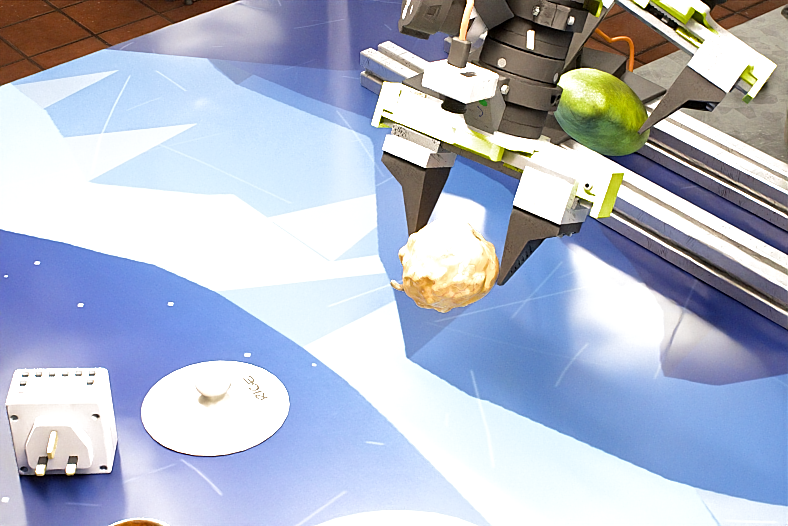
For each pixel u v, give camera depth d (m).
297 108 1.707
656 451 1.261
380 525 1.199
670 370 1.342
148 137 1.663
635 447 1.265
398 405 1.311
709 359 1.353
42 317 1.414
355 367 1.351
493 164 1.138
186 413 1.295
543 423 1.290
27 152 1.642
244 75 1.768
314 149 1.639
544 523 1.198
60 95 1.737
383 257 1.481
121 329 1.398
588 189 1.093
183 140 1.657
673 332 1.384
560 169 1.107
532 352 1.364
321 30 1.853
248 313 1.414
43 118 1.697
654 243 1.473
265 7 1.903
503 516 1.205
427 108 1.157
